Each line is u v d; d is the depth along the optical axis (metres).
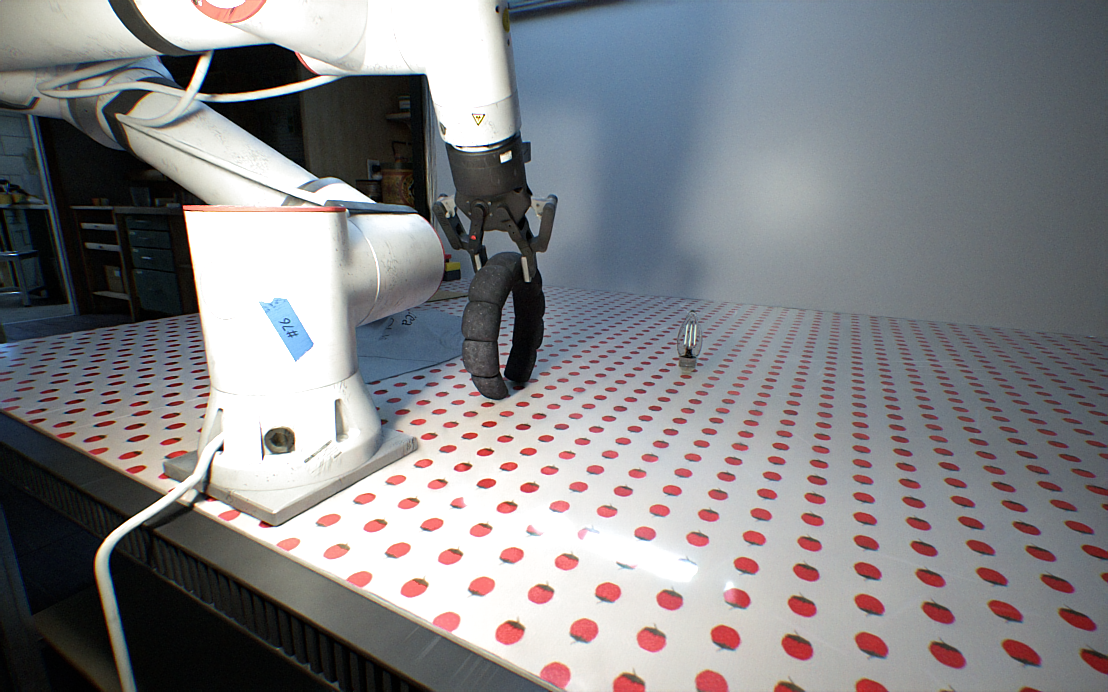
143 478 0.452
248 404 0.406
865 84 1.098
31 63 0.451
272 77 3.805
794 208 1.210
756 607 0.314
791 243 1.229
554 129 1.456
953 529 0.393
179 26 0.383
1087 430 0.574
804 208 1.201
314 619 0.305
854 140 1.127
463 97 0.455
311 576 0.340
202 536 0.379
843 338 0.970
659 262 1.392
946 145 1.055
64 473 0.464
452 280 1.646
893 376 0.752
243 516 0.399
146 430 0.546
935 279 1.110
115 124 0.554
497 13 0.425
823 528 0.392
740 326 1.059
